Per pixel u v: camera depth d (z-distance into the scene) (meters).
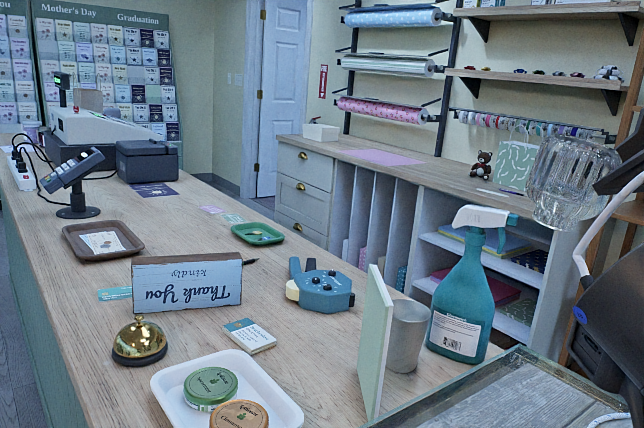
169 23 4.823
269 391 0.660
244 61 4.643
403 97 3.091
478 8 2.337
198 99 5.238
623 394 0.245
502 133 2.559
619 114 2.089
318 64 3.755
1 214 3.934
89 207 1.412
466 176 2.382
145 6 4.639
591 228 0.298
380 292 0.623
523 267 2.071
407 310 0.799
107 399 0.648
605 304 0.196
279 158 3.290
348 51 3.459
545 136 2.371
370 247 2.721
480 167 2.341
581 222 1.914
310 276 0.986
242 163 4.925
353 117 3.500
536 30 2.341
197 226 1.350
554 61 2.290
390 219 2.759
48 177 1.295
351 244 2.851
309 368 0.756
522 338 1.996
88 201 1.488
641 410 0.236
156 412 0.633
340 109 3.362
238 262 0.906
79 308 0.870
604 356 0.249
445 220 2.493
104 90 4.375
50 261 1.050
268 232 1.328
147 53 4.617
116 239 1.193
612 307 0.194
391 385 0.732
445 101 2.784
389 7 2.833
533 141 2.425
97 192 1.590
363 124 3.424
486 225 0.746
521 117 2.256
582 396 0.656
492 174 2.494
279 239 1.253
